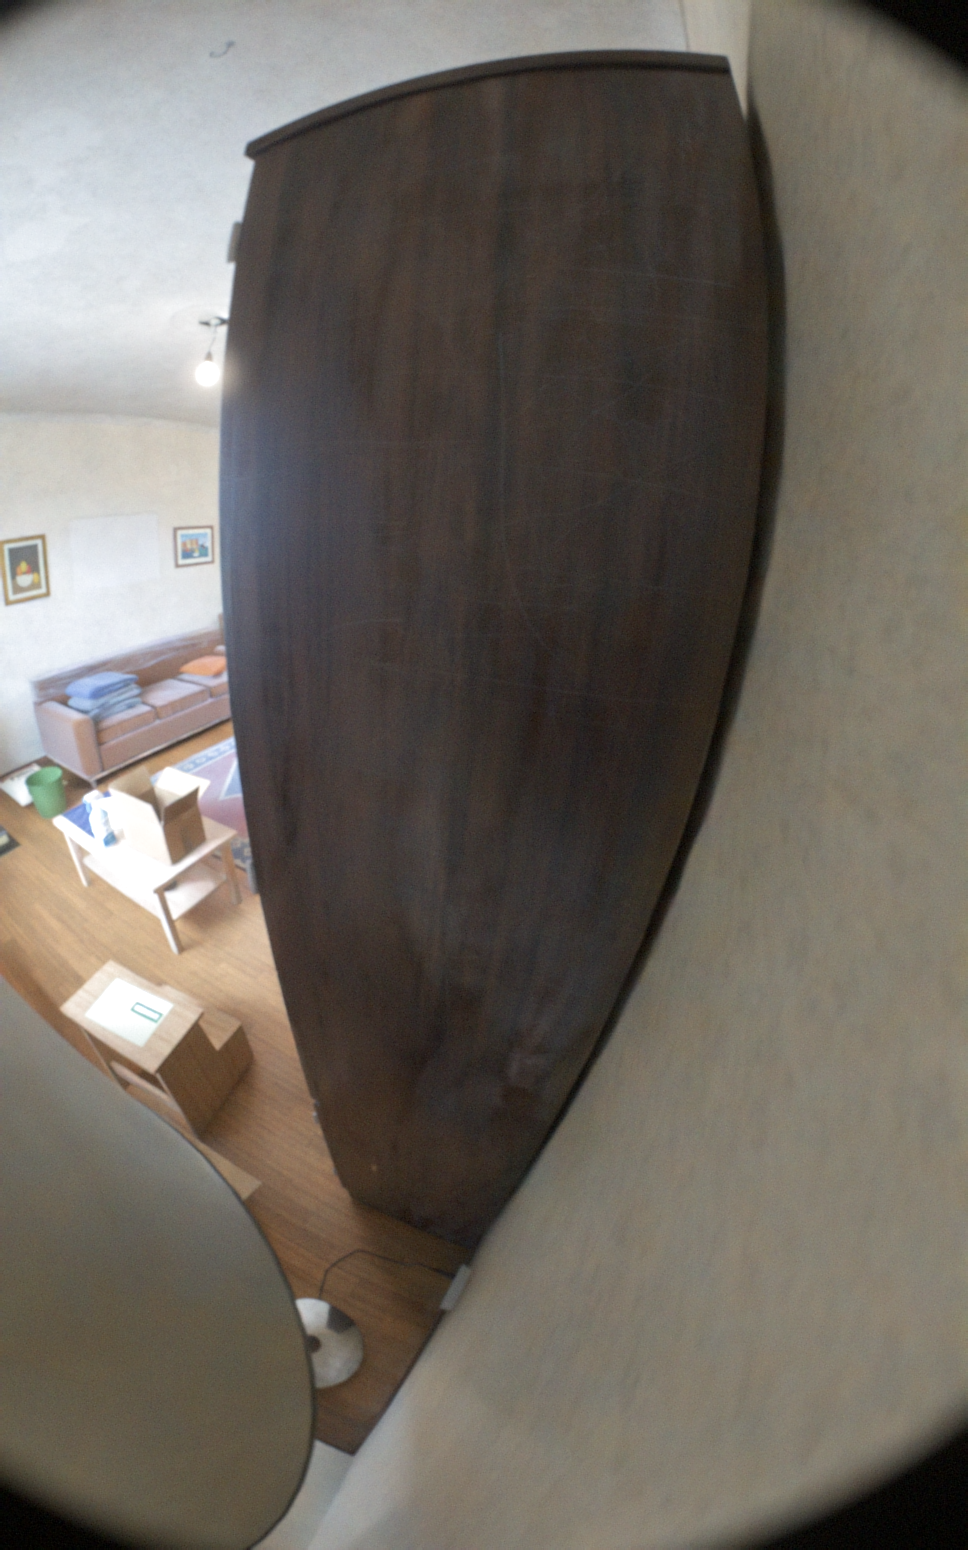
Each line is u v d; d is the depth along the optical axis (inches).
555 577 11.24
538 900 14.94
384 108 6.58
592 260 7.66
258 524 14.10
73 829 76.13
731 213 5.71
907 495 3.17
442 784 14.81
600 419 9.35
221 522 14.77
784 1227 2.13
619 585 10.69
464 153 7.01
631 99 4.59
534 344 9.14
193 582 171.24
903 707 3.29
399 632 13.52
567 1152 14.48
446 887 16.31
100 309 49.52
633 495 9.77
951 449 2.25
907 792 3.02
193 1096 45.42
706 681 10.62
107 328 57.25
